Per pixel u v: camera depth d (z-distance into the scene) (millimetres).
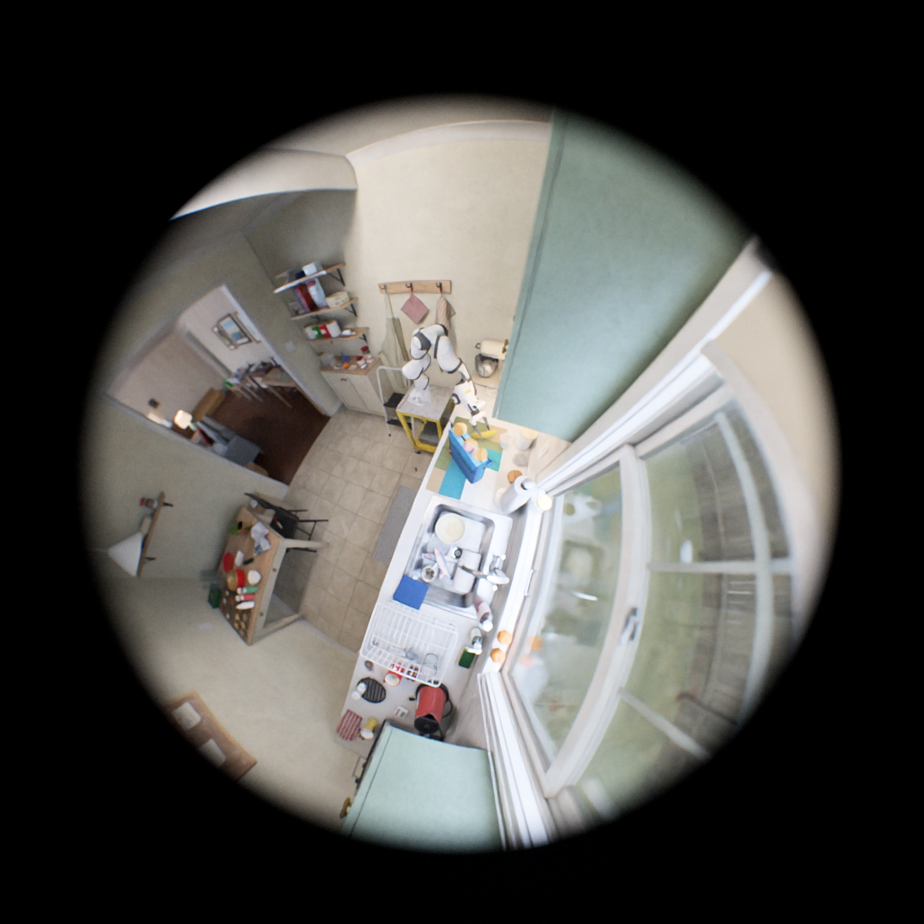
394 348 1431
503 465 1070
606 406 385
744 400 63
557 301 227
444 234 575
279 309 1029
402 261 753
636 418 291
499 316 1005
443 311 1017
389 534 1752
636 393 270
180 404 1890
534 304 248
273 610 1168
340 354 1695
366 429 2287
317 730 372
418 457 2112
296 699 498
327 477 2005
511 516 950
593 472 478
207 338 1421
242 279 558
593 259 141
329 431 2291
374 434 2251
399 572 832
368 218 478
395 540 1730
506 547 881
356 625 1367
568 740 124
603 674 174
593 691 166
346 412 2426
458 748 200
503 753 163
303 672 738
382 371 1771
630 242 93
